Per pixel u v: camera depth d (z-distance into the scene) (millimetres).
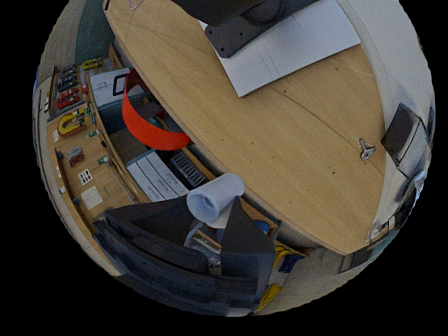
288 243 1533
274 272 1080
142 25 307
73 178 670
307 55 161
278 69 187
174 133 693
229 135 278
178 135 728
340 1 107
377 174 147
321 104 181
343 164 185
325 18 128
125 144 1513
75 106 1159
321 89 174
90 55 1720
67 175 602
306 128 203
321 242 258
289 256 1274
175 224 72
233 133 272
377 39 98
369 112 142
